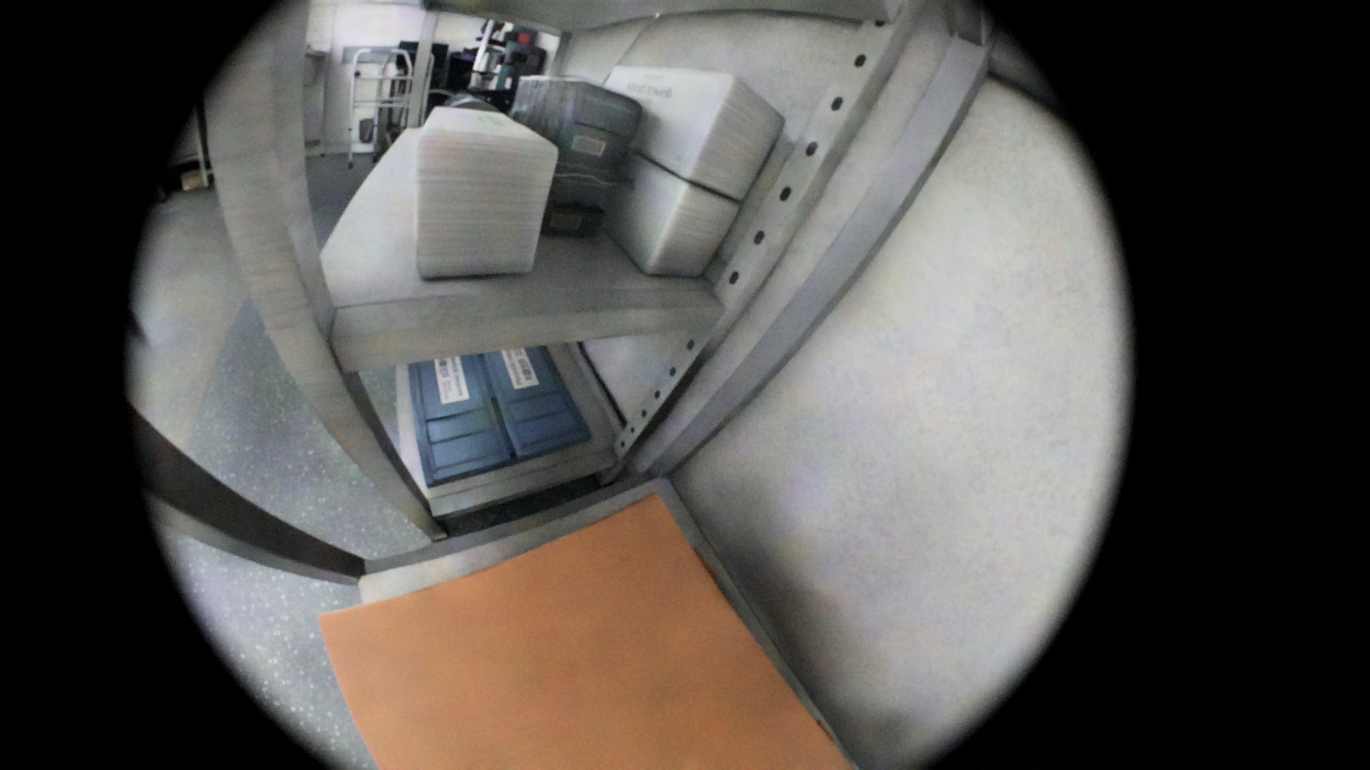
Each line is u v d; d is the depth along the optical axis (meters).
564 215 0.260
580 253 0.274
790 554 0.311
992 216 0.114
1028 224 0.089
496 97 0.699
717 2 0.210
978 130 0.097
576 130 0.201
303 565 0.113
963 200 0.130
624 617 0.155
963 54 0.061
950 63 0.073
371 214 0.205
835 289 0.206
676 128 0.213
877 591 0.211
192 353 0.297
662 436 0.501
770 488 0.335
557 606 0.148
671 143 0.222
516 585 0.149
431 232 0.150
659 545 0.200
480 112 0.230
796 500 0.305
